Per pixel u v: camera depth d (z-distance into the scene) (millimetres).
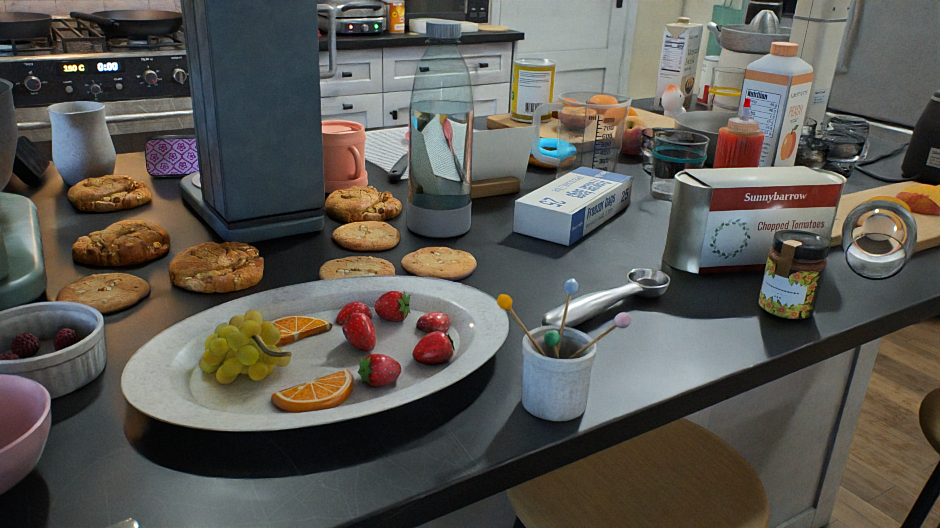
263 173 939
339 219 1058
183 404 611
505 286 885
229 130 898
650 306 851
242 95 891
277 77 906
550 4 3871
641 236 1048
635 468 1015
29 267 804
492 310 776
